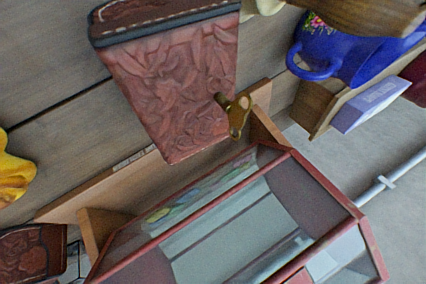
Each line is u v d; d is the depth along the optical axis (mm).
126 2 127
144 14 93
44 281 241
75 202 261
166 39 90
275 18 227
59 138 194
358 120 333
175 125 141
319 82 335
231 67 126
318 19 217
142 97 107
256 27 222
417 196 450
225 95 146
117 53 83
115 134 230
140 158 267
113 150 248
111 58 83
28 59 136
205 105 142
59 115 177
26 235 256
